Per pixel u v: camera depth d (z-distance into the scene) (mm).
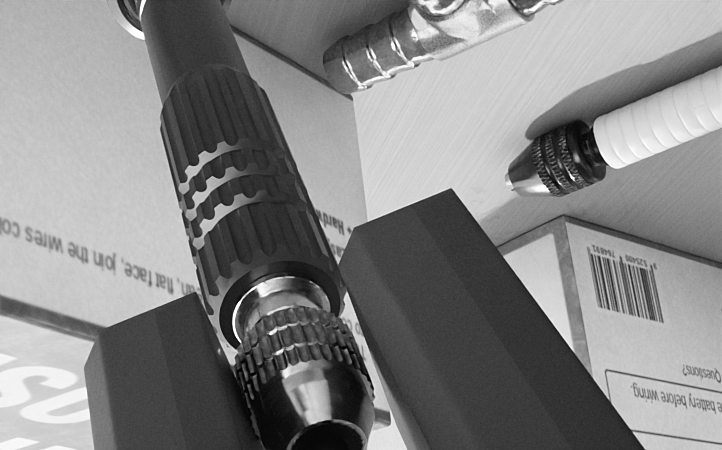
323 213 313
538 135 372
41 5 257
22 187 237
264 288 95
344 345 88
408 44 298
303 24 311
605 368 406
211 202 104
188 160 110
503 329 73
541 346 70
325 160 322
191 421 76
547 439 64
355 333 307
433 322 76
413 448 86
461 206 85
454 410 69
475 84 343
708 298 459
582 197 413
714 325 455
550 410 66
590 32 322
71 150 250
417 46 297
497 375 70
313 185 314
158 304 256
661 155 389
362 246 86
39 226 237
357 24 313
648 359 422
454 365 72
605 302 419
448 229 83
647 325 429
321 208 313
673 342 435
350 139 335
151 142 270
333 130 329
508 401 68
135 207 260
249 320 94
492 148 377
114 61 270
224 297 96
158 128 274
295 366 86
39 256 234
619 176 400
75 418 283
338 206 319
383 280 81
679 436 417
